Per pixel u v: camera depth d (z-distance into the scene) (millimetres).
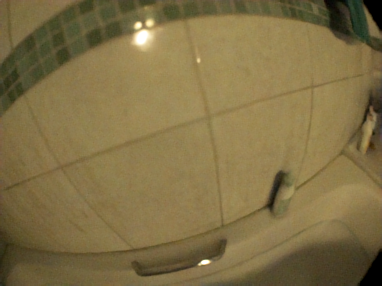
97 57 158
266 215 337
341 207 287
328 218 331
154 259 322
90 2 121
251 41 174
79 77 164
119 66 169
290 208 320
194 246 333
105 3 127
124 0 130
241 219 354
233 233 331
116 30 147
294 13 150
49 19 116
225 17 156
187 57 177
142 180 249
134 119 202
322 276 249
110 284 357
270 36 171
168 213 298
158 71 180
